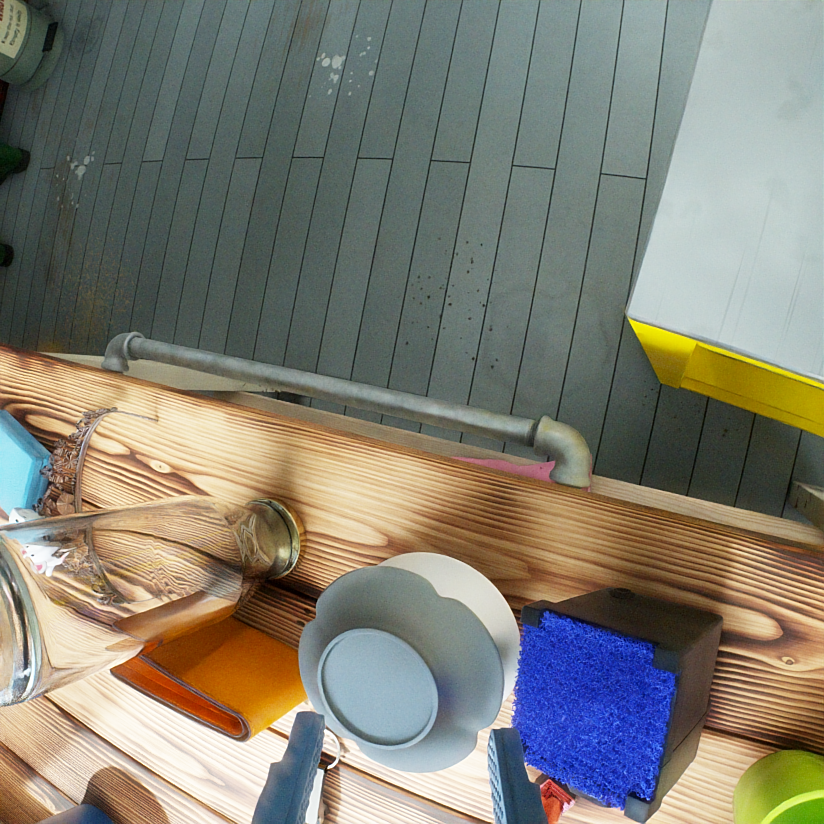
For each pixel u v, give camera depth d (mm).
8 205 1880
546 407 1173
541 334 1174
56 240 1756
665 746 214
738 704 276
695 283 262
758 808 224
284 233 1403
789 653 267
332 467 366
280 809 176
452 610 266
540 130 1164
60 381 469
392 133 1292
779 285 247
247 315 1446
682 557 289
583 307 1141
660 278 268
